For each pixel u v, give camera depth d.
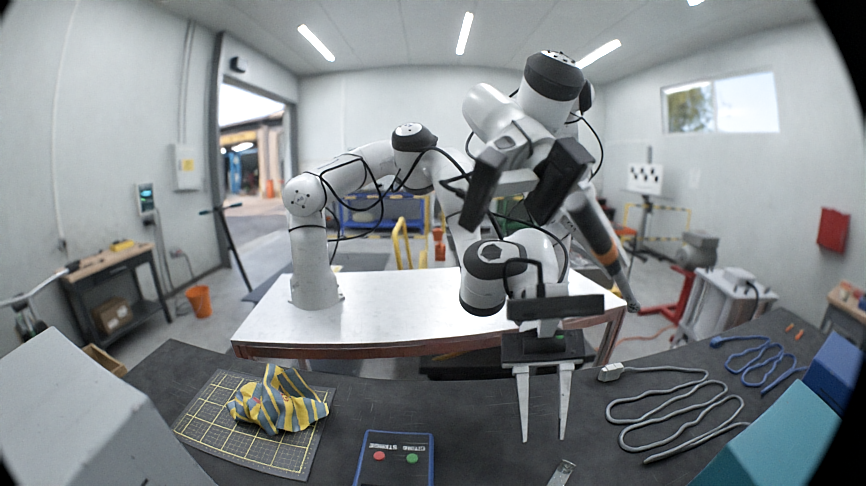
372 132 5.538
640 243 3.807
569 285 0.884
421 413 0.434
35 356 0.101
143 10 1.293
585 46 3.252
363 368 1.720
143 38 1.477
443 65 5.065
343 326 0.680
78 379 0.121
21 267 0.589
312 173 0.660
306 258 0.727
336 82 5.275
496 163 0.262
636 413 0.341
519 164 0.354
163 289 2.328
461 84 5.162
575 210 0.209
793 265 0.979
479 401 0.456
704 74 2.017
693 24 1.501
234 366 0.514
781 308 0.413
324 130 5.569
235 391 0.437
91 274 1.124
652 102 3.397
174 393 0.383
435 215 5.924
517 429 0.378
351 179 0.714
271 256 4.067
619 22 2.249
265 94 4.284
